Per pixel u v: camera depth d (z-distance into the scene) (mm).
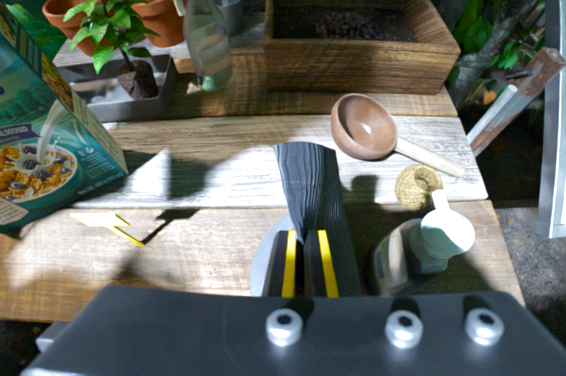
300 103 459
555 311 992
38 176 303
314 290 76
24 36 223
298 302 55
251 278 300
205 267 333
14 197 306
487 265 334
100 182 368
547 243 1133
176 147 416
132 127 434
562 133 430
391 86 459
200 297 56
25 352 896
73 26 442
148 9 439
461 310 51
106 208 379
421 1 475
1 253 330
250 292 320
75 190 354
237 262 337
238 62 509
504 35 929
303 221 116
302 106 456
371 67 424
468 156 416
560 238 1144
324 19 501
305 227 122
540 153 1376
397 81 449
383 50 395
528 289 1038
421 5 476
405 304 53
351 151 361
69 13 313
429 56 402
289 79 444
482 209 373
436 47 391
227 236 352
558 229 450
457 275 329
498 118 525
